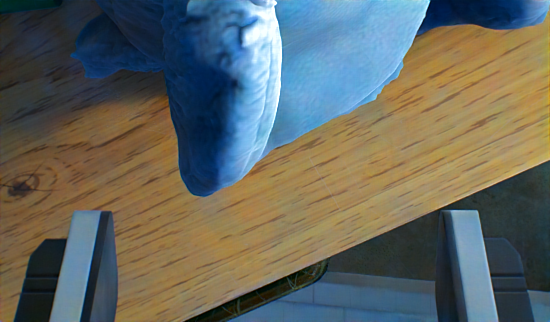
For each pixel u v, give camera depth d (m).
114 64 0.556
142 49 0.488
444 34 0.545
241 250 0.585
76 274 0.244
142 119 0.588
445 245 0.254
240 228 0.583
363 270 1.386
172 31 0.366
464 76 0.545
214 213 0.586
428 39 0.547
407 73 0.552
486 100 0.544
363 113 0.560
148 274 0.599
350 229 0.569
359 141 0.562
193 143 0.387
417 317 1.219
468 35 0.542
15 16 0.597
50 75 0.597
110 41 0.554
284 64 0.414
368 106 0.559
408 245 1.369
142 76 0.585
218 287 0.591
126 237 0.599
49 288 0.247
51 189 0.606
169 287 0.598
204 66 0.367
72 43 0.592
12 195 0.612
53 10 0.592
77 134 0.598
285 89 0.419
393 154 0.559
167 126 0.585
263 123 0.383
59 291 0.240
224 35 0.363
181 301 0.597
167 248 0.595
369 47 0.431
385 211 0.564
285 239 0.578
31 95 0.601
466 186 0.552
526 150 0.543
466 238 0.253
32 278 0.249
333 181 0.568
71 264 0.246
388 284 1.248
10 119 0.606
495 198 1.336
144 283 0.601
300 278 0.672
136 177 0.593
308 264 0.579
